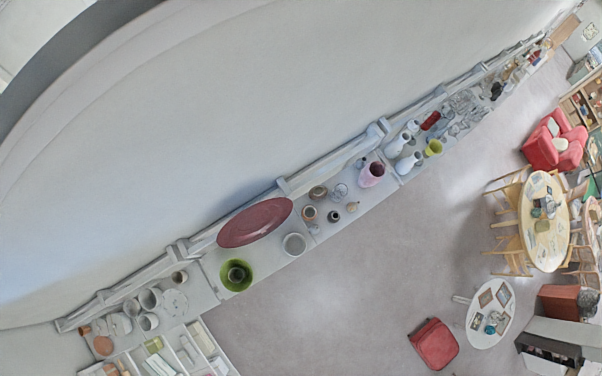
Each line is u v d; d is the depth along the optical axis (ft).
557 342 5.015
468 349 7.539
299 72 1.635
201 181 2.249
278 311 8.141
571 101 10.470
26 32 3.787
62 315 2.872
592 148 7.691
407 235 8.980
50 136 0.701
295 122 2.345
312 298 8.302
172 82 1.057
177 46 0.892
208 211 3.141
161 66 0.929
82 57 0.550
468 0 1.712
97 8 0.634
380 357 7.634
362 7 1.290
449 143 4.690
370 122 3.932
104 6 0.632
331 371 7.485
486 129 10.495
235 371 6.748
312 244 4.089
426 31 1.988
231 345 7.696
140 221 2.117
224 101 1.455
